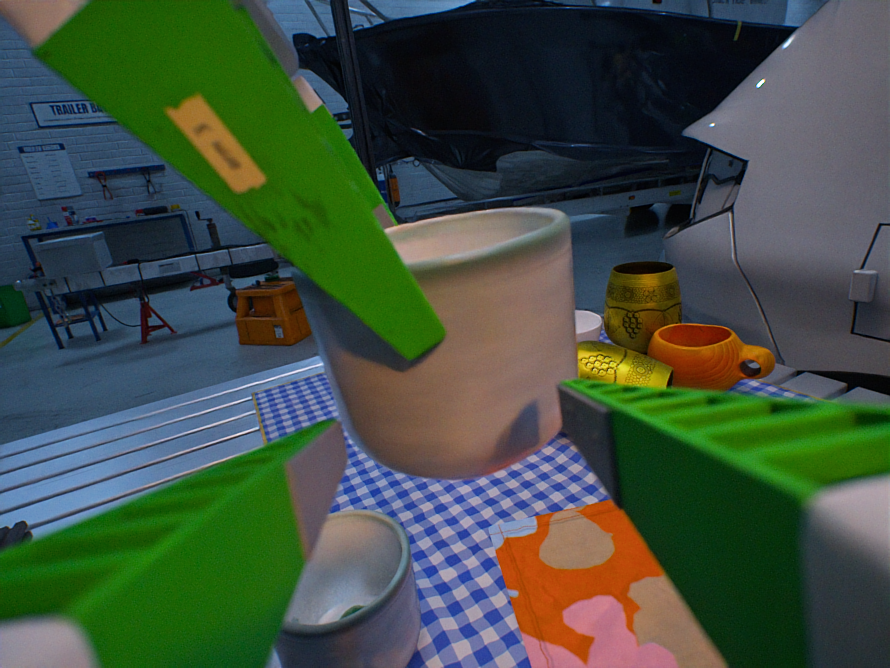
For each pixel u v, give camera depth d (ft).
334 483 0.317
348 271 0.315
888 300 1.876
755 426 0.173
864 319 1.981
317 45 12.132
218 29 0.234
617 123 13.722
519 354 0.403
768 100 2.423
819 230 2.100
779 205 2.267
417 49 11.882
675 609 0.952
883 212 1.911
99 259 11.303
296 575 0.239
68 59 0.224
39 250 10.758
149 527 0.173
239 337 11.202
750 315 2.446
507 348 0.395
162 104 0.243
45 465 1.830
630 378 1.377
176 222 20.007
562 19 11.727
